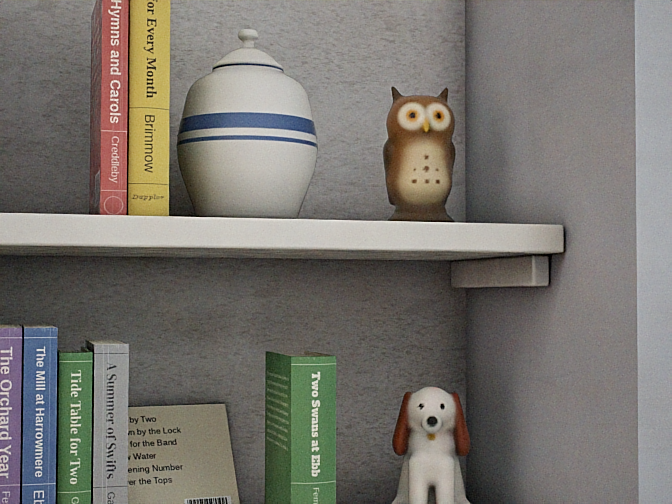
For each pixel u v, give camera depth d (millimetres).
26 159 1144
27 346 927
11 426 923
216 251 1020
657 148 938
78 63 1161
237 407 1195
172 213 1183
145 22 962
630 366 936
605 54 982
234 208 1039
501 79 1188
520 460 1133
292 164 1044
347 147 1240
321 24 1236
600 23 991
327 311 1227
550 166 1078
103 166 949
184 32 1194
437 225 1009
